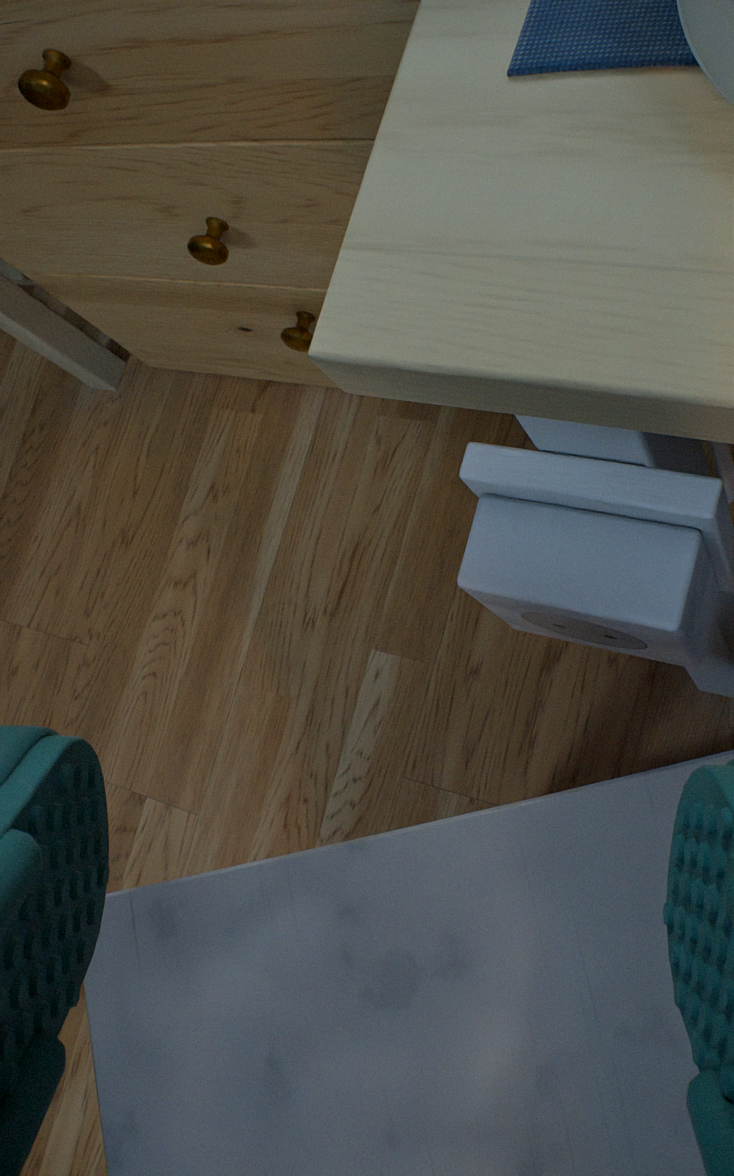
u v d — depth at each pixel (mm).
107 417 1265
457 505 1052
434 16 273
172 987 397
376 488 1094
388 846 376
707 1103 88
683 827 109
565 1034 337
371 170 269
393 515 1078
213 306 931
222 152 652
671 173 235
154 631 1163
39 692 1209
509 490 381
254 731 1084
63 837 101
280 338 966
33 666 1222
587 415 248
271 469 1151
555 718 963
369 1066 360
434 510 1061
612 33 248
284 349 994
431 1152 345
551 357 236
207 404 1208
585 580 368
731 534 390
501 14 265
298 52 527
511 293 244
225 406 1197
